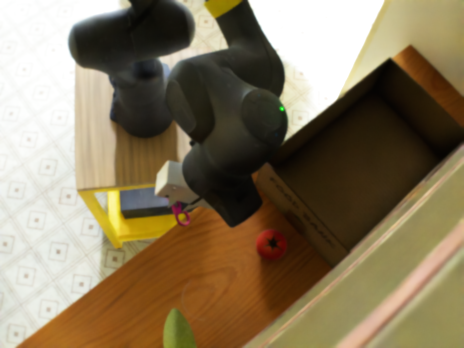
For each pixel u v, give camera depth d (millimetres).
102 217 1443
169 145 1262
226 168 658
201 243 978
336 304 375
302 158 1045
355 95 1036
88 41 918
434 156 1063
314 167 1040
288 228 996
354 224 1001
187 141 1268
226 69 654
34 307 1737
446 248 124
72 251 1817
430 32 1097
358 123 1080
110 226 1566
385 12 1181
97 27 918
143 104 1138
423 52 1159
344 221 1002
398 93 1047
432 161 1058
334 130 1071
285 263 972
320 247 946
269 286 955
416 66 1149
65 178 1914
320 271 969
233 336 919
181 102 656
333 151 1054
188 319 926
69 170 1926
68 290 1766
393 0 1131
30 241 1820
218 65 657
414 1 1077
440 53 1112
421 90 979
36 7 2194
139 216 1703
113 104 1207
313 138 1062
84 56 932
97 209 1370
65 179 1912
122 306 928
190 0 2237
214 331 920
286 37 2189
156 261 961
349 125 1077
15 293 1750
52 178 1911
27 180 1903
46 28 2154
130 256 1823
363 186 1030
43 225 1845
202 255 970
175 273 955
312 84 2111
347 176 1036
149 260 961
